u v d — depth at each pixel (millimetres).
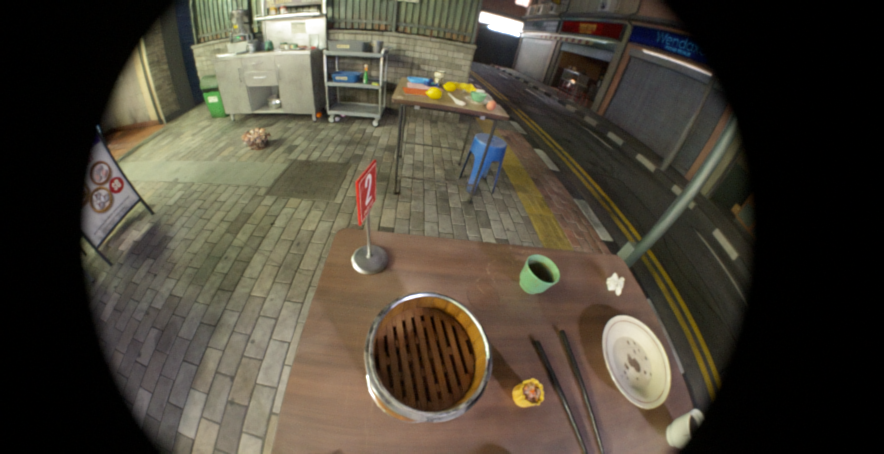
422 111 3203
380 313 236
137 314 822
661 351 320
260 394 772
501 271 446
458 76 2843
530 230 1739
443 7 2320
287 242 1350
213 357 820
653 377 295
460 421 259
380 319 226
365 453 221
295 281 1174
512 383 298
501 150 1722
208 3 1917
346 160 2133
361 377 284
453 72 2806
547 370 314
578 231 1825
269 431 684
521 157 2758
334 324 331
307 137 2422
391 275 408
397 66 2766
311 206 1613
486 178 2228
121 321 758
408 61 2719
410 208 1738
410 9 2335
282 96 2442
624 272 487
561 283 441
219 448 580
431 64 2742
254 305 1038
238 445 614
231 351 861
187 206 1439
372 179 319
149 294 920
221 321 943
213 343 861
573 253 511
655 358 317
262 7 2033
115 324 733
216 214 1426
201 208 1450
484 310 380
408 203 1776
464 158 2479
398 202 1769
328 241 1403
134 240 1128
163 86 2319
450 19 2411
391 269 417
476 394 186
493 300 396
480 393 191
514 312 383
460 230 1632
